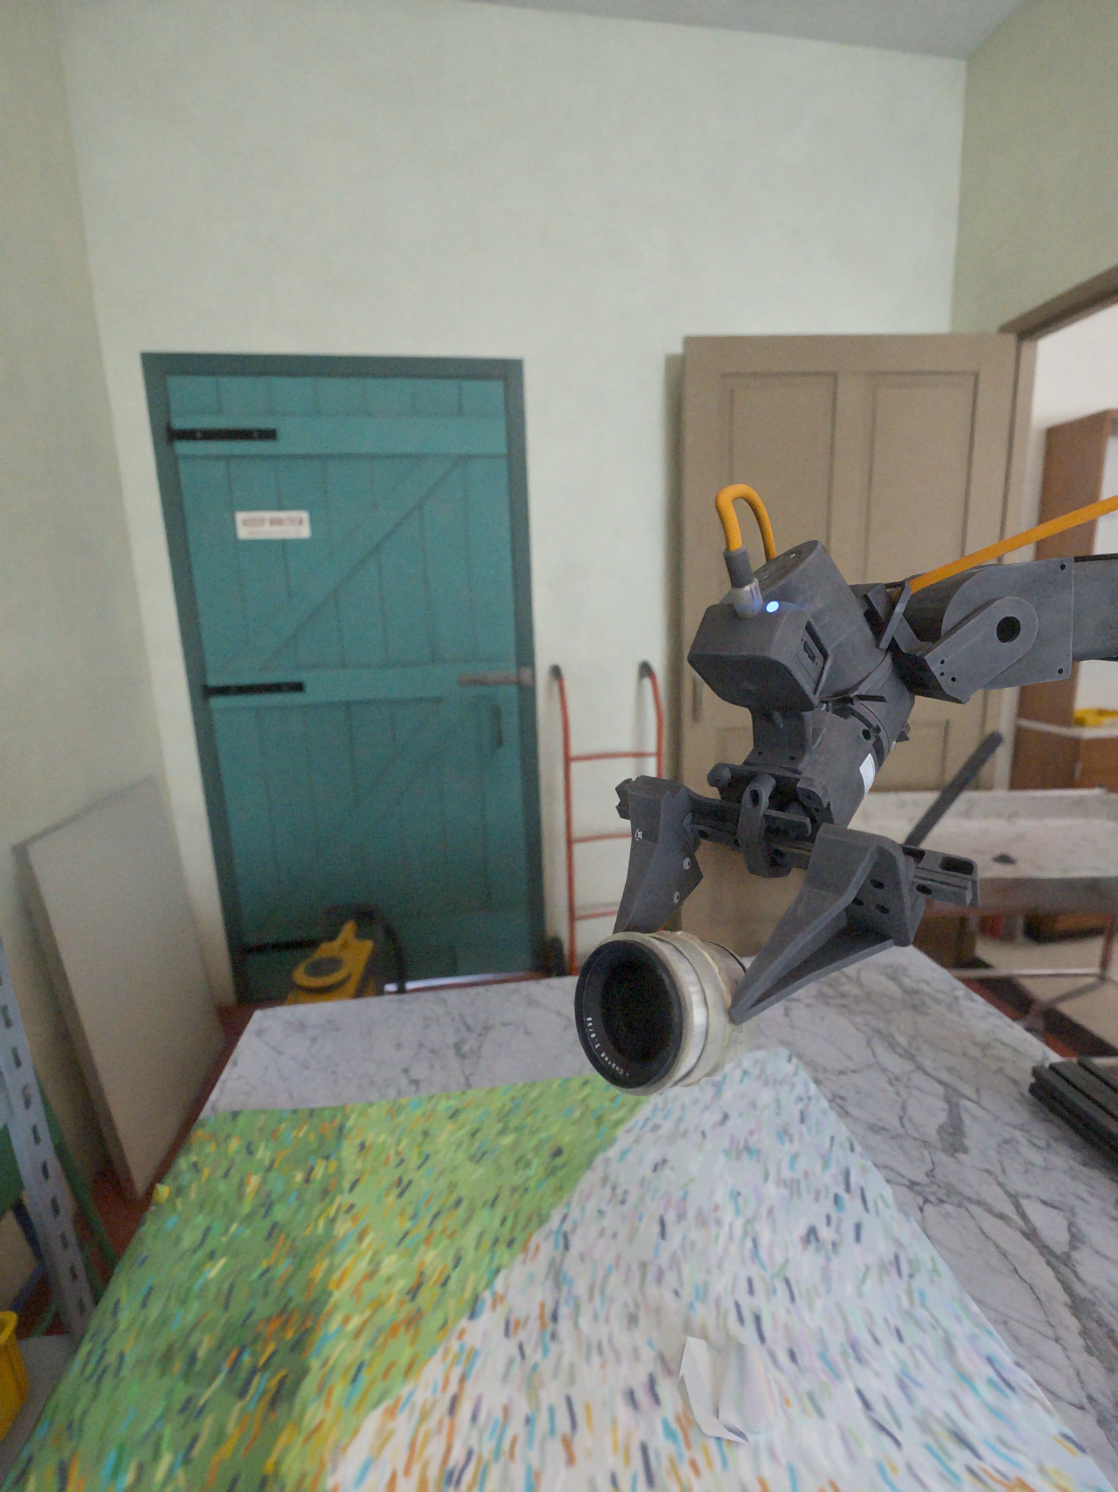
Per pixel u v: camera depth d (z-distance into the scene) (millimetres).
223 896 2207
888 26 1914
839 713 321
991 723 2230
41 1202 717
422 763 2211
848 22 1899
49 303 1594
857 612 314
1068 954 2442
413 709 2182
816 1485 331
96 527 1764
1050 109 1776
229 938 2240
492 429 2032
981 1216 479
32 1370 750
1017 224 1915
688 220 2014
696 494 2005
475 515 2089
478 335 1987
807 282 2108
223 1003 2287
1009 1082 613
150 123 1748
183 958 1897
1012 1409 359
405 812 2248
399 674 2138
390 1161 547
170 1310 423
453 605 2135
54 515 1577
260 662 2064
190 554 1980
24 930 1380
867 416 1984
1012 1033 682
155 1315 419
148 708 2002
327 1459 348
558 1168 535
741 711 2153
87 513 1723
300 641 2082
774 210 2047
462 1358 397
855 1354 392
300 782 2171
